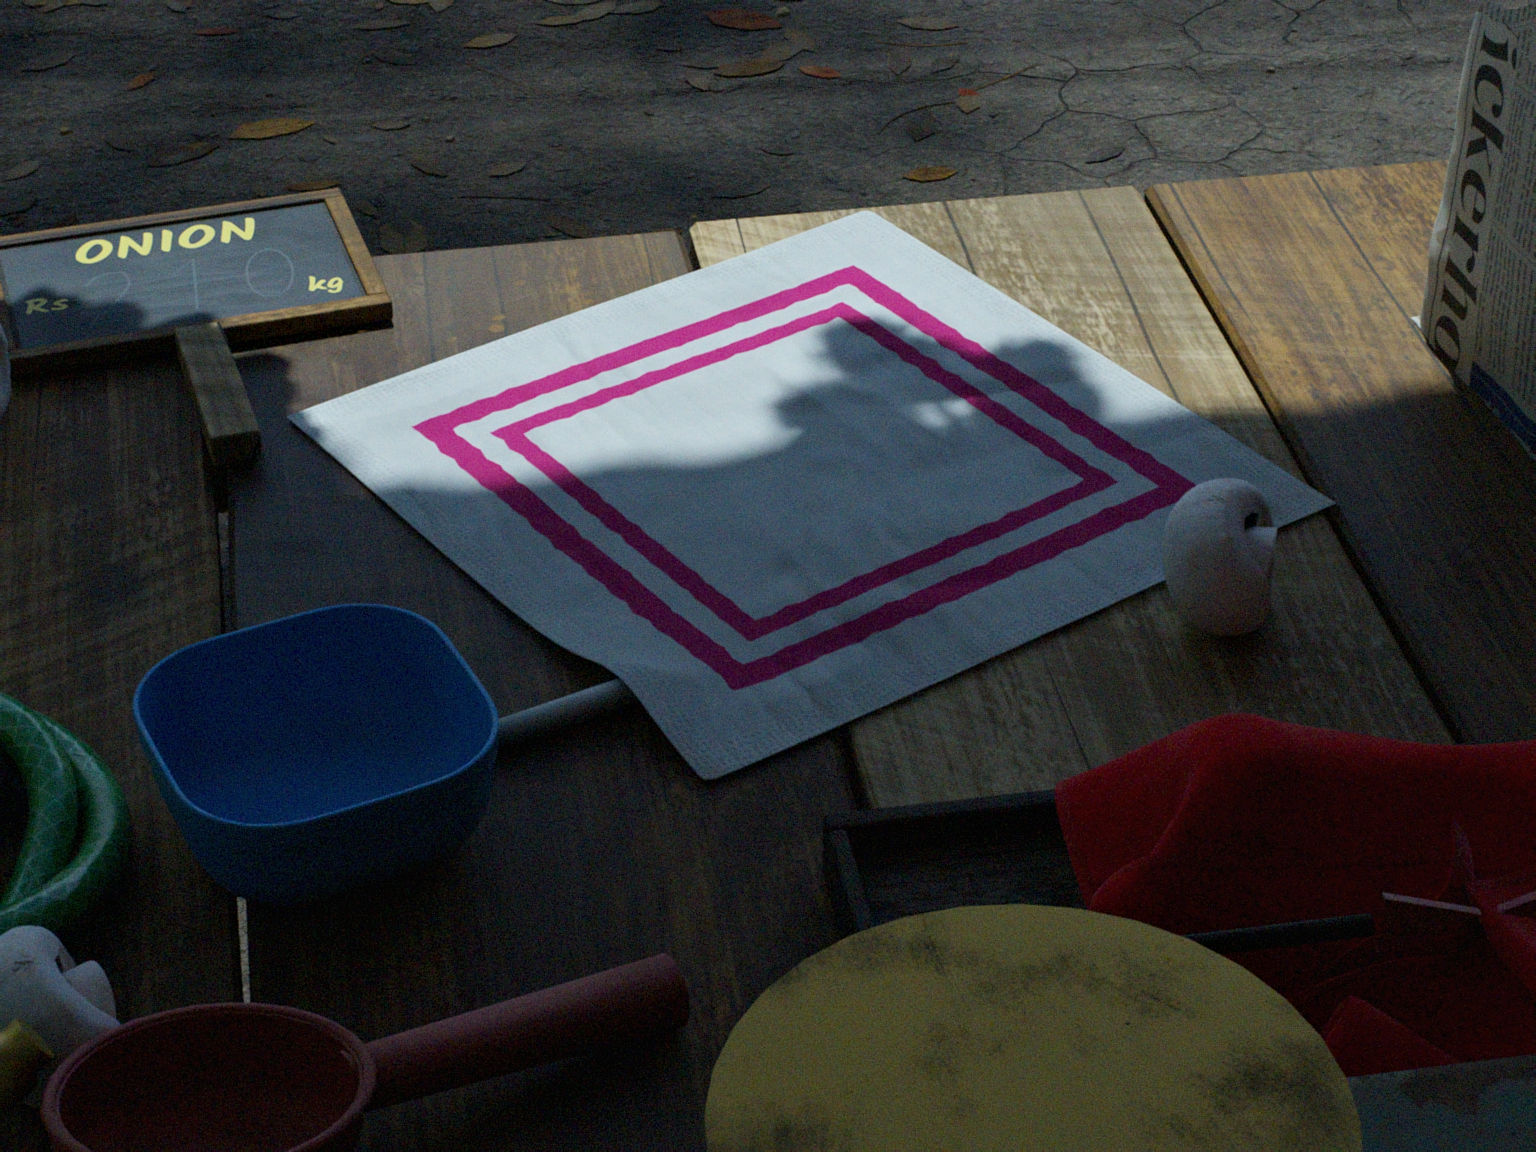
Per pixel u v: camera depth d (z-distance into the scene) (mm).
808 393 1168
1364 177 1312
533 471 1123
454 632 1047
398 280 1244
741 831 960
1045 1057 686
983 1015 697
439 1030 847
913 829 929
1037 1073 682
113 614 1056
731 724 999
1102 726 1003
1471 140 1144
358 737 988
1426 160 3105
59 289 1224
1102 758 989
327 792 969
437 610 1057
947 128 3167
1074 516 1098
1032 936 719
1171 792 888
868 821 926
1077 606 1054
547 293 1235
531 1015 857
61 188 3069
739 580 1068
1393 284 1237
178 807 908
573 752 993
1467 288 1159
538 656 1035
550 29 3364
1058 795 916
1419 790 894
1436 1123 750
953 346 1196
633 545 1085
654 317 1215
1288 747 882
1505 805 898
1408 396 1168
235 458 1127
